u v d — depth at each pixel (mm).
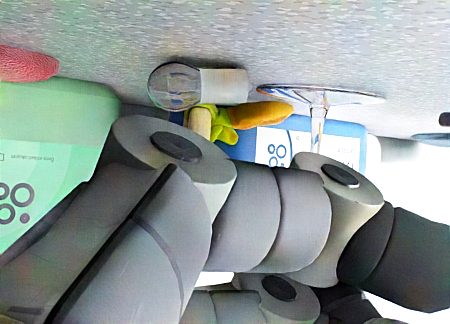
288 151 590
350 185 132
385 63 238
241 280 142
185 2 166
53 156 427
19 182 414
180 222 89
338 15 164
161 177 95
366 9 155
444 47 195
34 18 212
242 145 559
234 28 196
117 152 102
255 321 134
